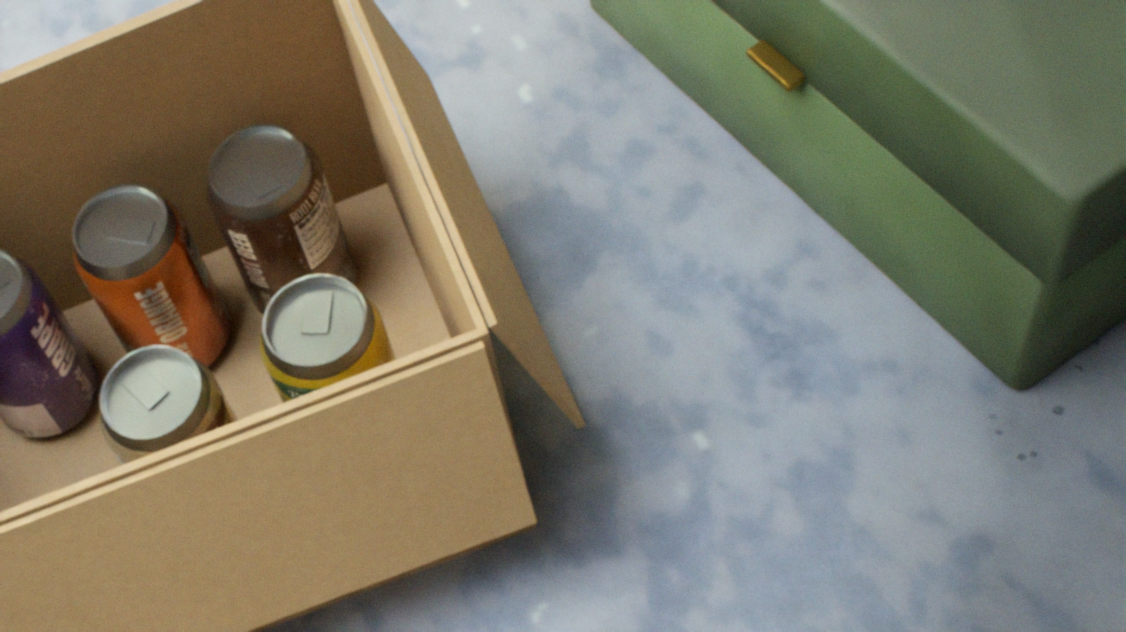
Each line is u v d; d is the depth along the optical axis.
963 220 0.798
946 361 0.875
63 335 0.937
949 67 0.758
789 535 0.853
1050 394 0.852
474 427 0.752
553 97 1.018
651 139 0.986
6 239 0.966
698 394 0.903
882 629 0.820
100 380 1.004
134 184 0.907
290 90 0.927
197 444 0.733
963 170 0.772
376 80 0.801
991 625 0.807
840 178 0.882
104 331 1.020
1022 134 0.732
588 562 0.875
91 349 1.016
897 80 0.776
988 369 0.867
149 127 0.921
